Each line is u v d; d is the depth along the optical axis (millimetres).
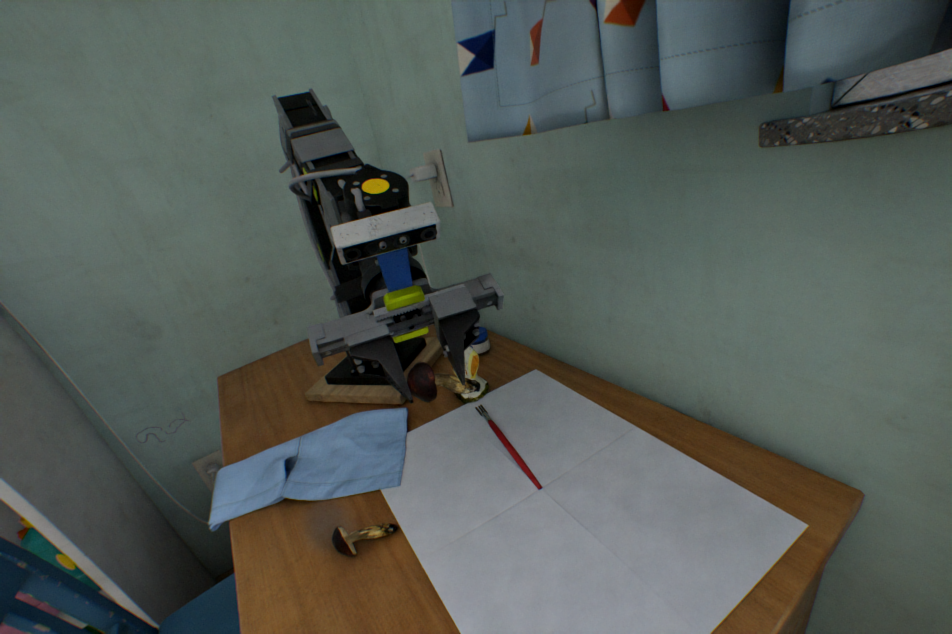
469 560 386
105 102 715
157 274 828
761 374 427
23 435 616
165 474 929
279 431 664
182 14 741
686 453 449
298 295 1011
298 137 518
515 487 461
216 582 1040
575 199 556
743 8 217
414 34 693
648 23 251
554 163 560
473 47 349
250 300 950
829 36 170
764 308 397
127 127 739
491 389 656
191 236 846
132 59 720
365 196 377
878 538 384
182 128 786
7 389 631
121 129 736
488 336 830
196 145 807
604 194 512
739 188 371
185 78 767
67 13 671
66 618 674
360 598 368
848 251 316
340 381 729
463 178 759
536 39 317
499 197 694
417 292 382
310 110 556
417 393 353
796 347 383
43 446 644
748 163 354
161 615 734
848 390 356
